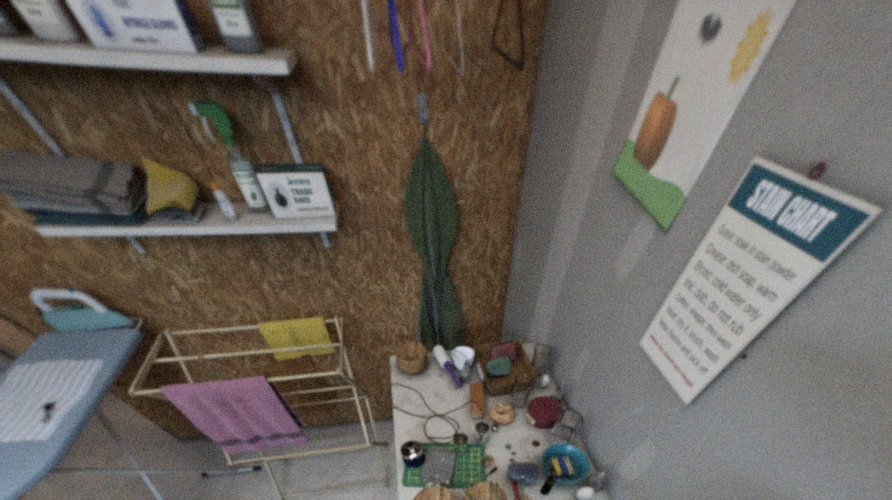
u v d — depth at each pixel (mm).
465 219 1231
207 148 983
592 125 727
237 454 2018
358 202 1138
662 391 611
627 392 715
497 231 1284
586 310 839
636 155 606
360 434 2120
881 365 328
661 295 586
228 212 990
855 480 357
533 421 963
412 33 865
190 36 740
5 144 939
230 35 754
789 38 375
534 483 863
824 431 377
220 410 1117
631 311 669
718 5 444
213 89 895
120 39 729
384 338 1625
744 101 423
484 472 878
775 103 392
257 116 943
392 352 1708
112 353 1175
